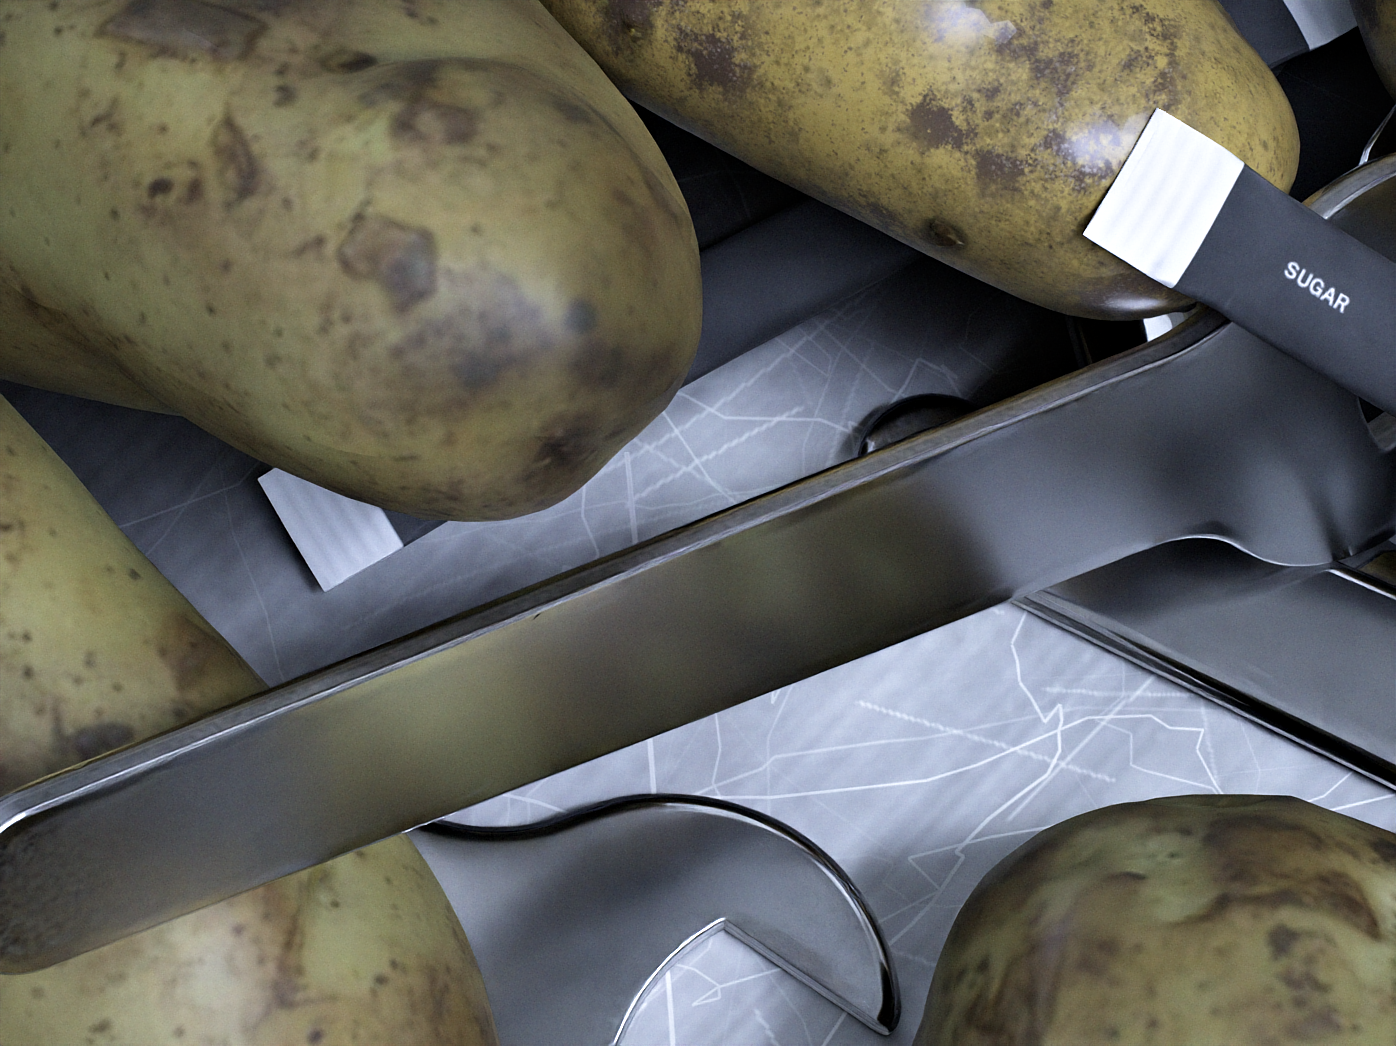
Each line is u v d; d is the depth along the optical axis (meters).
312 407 0.292
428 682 0.301
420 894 0.315
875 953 0.348
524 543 0.363
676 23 0.333
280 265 0.290
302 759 0.297
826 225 0.365
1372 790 0.357
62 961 0.292
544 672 0.307
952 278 0.371
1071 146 0.327
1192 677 0.357
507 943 0.348
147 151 0.297
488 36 0.310
